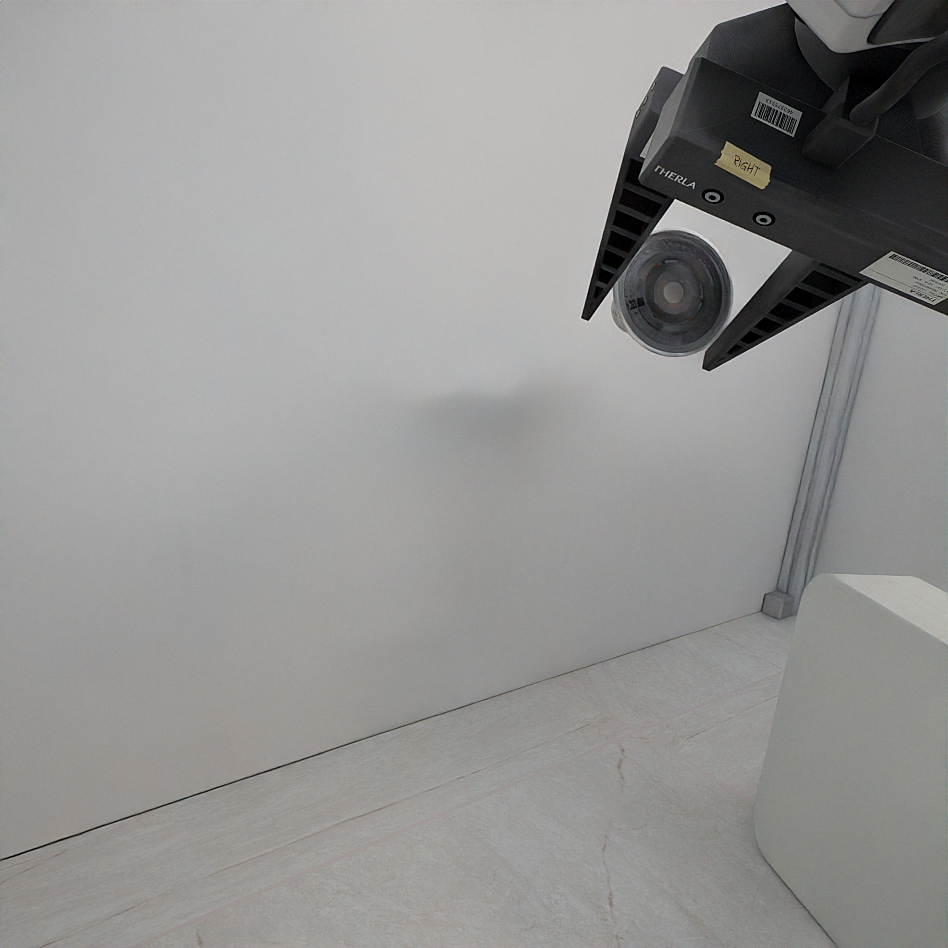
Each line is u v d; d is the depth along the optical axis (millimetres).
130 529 377
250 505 411
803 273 375
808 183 257
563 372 527
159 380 367
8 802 375
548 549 562
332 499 441
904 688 361
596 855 429
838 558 757
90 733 390
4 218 316
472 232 454
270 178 376
